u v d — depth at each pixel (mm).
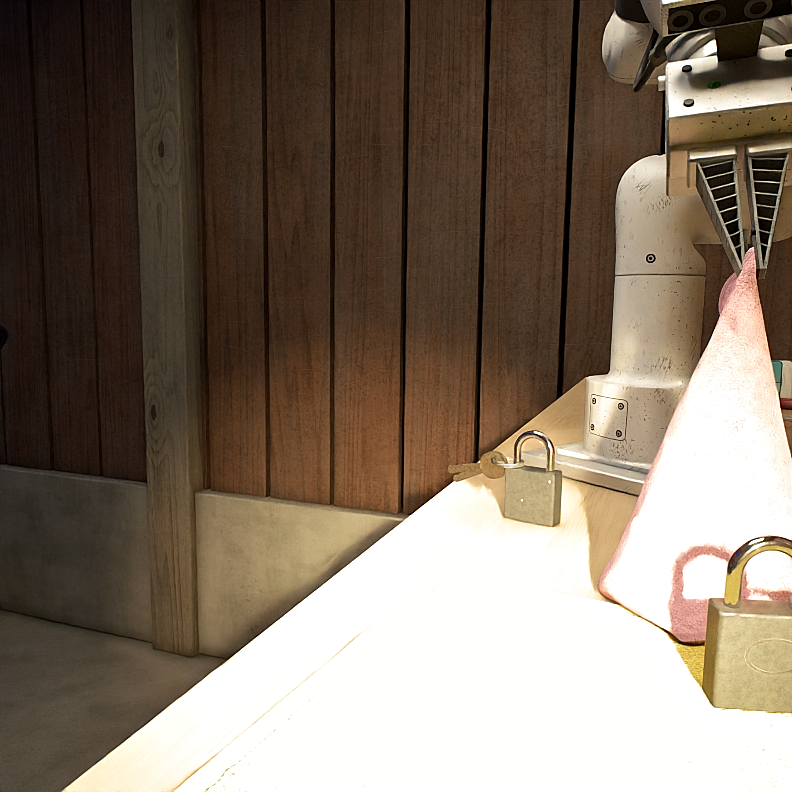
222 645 2127
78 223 2184
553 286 1700
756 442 358
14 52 2192
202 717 276
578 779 237
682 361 645
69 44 2118
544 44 1643
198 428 2095
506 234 1725
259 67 1905
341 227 1875
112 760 250
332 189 1887
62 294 2239
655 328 642
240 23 1910
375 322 1873
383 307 1860
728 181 429
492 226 1735
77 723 1802
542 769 242
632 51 713
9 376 2357
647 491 379
